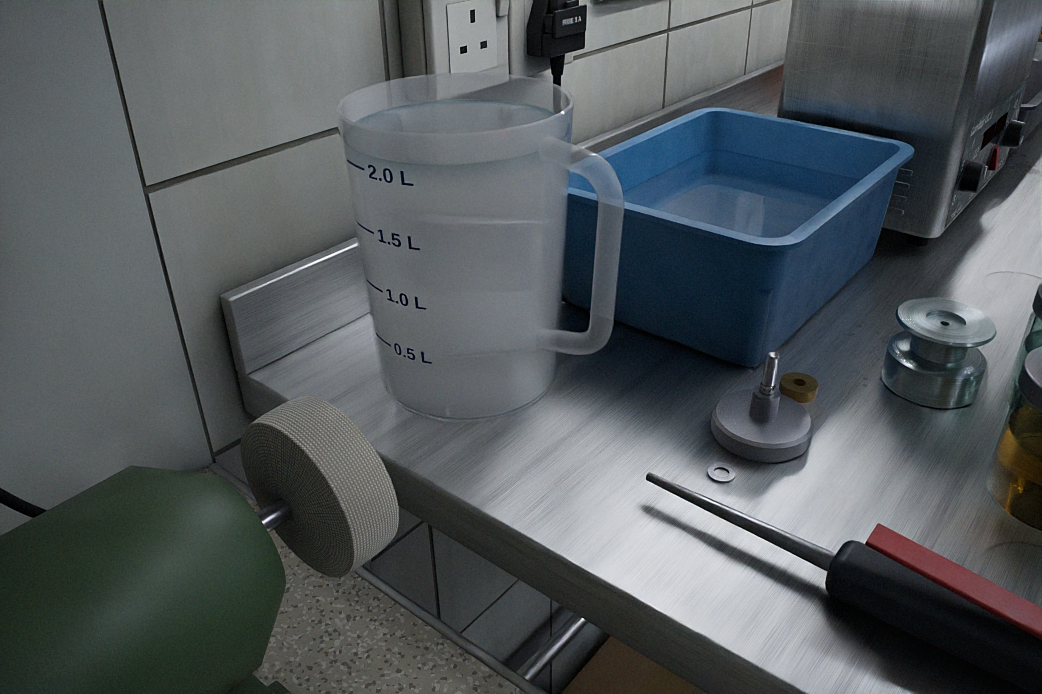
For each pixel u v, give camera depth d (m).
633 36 0.834
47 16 0.417
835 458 0.484
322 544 0.356
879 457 0.484
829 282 0.624
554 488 0.467
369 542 0.350
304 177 0.577
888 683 0.352
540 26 0.646
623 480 0.471
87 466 0.517
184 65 0.483
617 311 0.616
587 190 0.640
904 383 0.530
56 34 0.423
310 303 0.595
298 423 0.346
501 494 0.463
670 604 0.393
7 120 0.418
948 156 0.677
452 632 0.456
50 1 0.416
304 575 0.493
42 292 0.461
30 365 0.469
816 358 0.578
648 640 0.401
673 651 0.392
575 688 0.950
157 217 0.501
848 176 0.705
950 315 0.534
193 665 0.283
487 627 0.993
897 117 0.690
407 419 0.525
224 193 0.532
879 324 0.618
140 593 0.274
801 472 0.474
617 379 0.560
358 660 0.440
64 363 0.484
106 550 0.277
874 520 0.439
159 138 0.486
